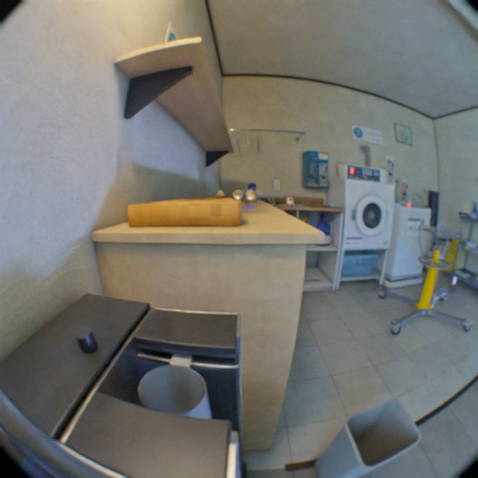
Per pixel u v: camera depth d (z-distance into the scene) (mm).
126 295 365
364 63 1429
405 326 1229
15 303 137
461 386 446
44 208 208
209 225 388
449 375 585
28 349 115
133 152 481
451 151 1845
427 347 915
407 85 1520
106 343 177
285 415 709
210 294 361
